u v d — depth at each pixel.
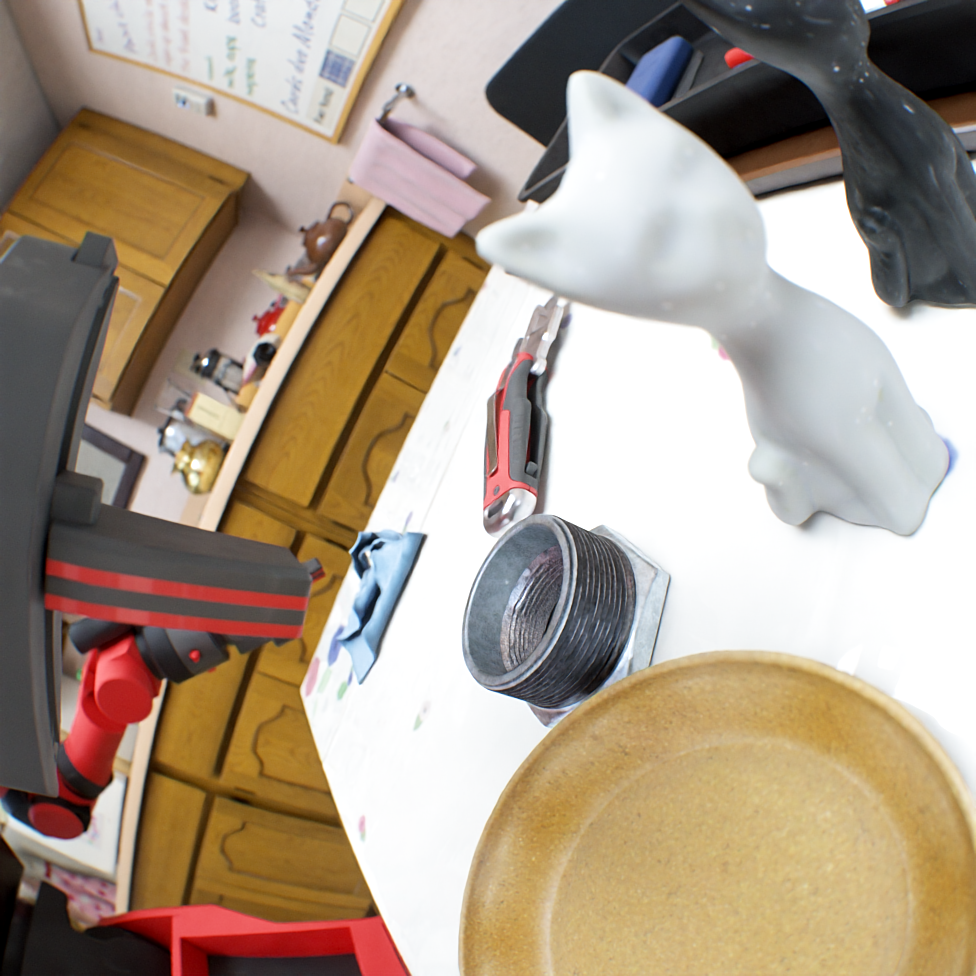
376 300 1.165
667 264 0.061
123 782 1.003
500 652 0.183
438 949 0.151
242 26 0.625
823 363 0.073
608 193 0.059
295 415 1.108
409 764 0.240
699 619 0.142
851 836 0.069
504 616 0.192
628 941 0.095
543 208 0.068
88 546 0.075
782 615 0.118
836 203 0.145
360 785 0.274
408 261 1.189
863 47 0.050
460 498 0.327
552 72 0.577
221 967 0.246
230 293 1.538
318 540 1.149
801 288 0.075
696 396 0.183
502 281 0.461
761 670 0.095
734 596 0.135
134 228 1.110
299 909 1.138
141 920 0.253
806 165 0.146
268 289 1.595
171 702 1.002
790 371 0.076
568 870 0.126
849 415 0.075
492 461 0.256
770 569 0.128
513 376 0.281
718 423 0.168
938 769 0.050
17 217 0.896
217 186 1.198
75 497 0.078
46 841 0.846
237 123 1.008
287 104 0.883
